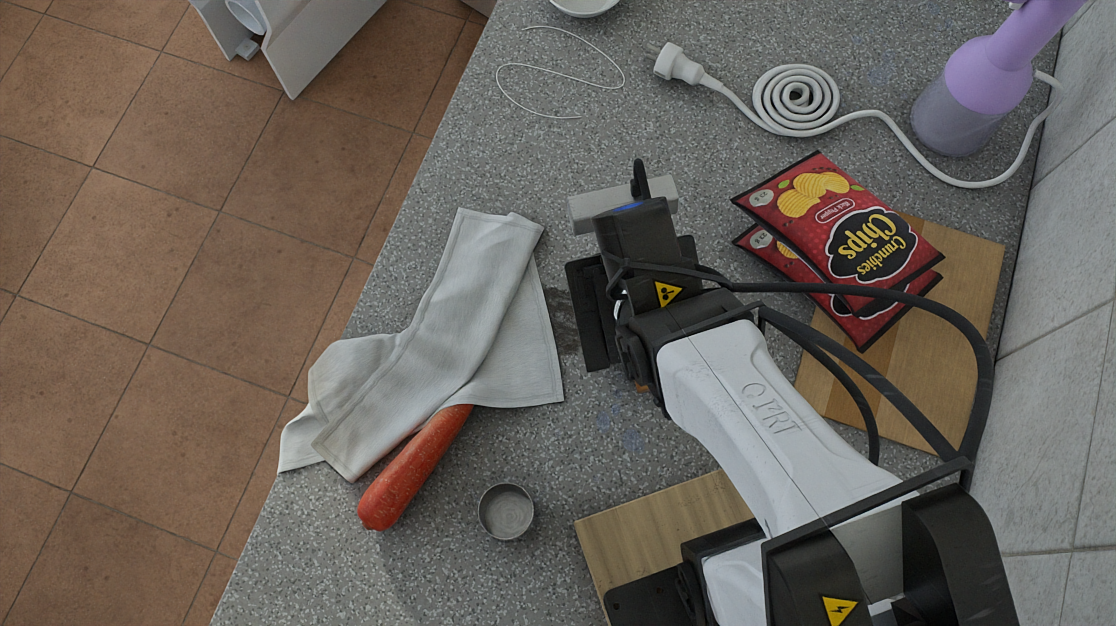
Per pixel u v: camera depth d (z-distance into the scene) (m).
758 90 0.894
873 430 0.583
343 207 1.859
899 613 0.399
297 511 0.773
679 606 0.720
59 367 1.748
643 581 0.727
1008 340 0.804
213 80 1.963
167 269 1.815
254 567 0.758
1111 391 0.600
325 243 1.832
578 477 0.782
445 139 0.893
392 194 1.868
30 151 1.907
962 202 0.868
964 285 0.835
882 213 0.771
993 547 0.336
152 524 1.648
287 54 1.836
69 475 1.678
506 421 0.799
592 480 0.781
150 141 1.913
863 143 0.890
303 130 1.920
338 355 0.812
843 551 0.336
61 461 1.686
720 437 0.451
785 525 0.362
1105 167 0.725
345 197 1.867
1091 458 0.597
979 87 0.787
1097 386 0.622
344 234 1.839
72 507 1.658
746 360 0.471
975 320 0.824
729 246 0.853
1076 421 0.633
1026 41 0.730
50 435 1.703
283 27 1.742
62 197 1.870
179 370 1.745
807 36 0.932
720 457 0.465
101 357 1.754
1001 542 0.684
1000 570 0.337
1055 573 0.592
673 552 0.744
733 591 0.542
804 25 0.936
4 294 1.799
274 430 1.705
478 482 0.781
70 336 1.769
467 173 0.880
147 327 1.774
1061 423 0.654
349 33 1.981
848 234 0.755
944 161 0.883
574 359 0.817
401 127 1.921
